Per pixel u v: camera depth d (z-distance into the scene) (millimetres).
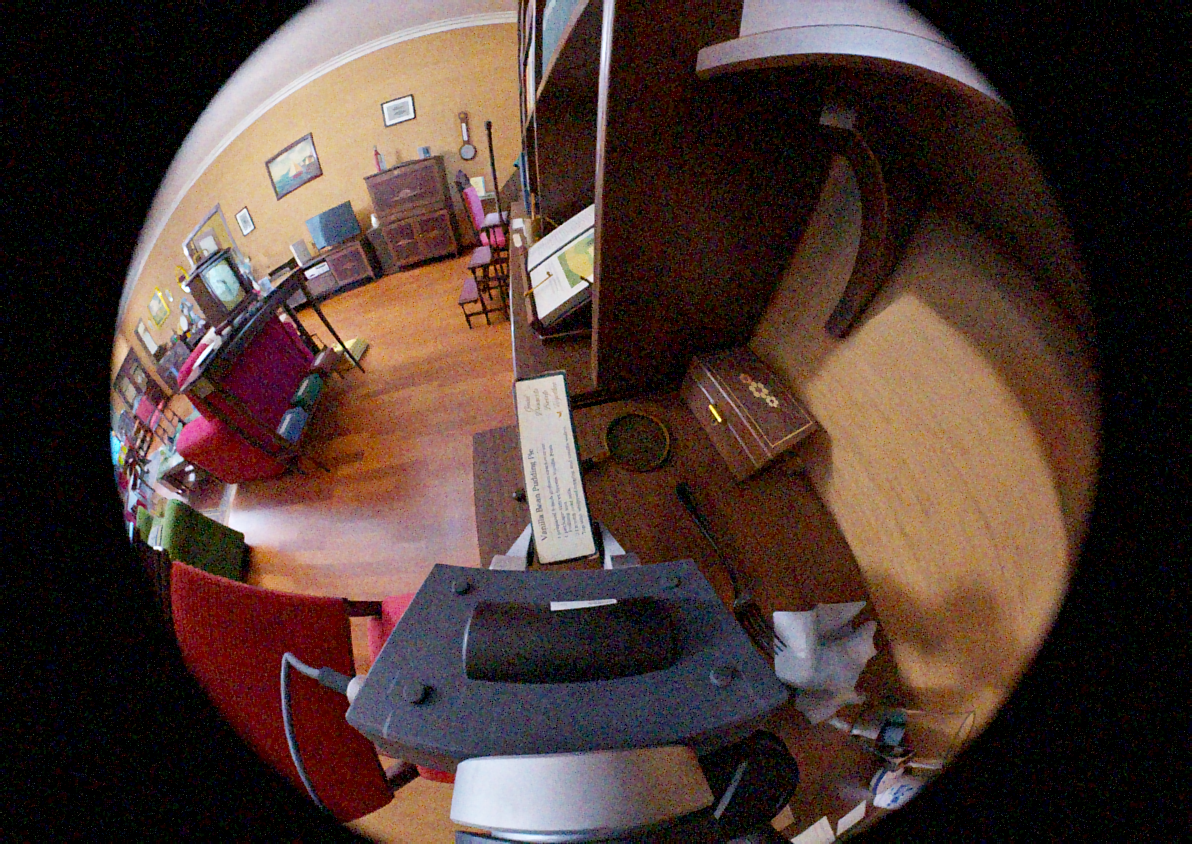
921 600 110
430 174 1739
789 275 252
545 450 130
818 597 180
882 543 174
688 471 278
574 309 341
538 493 121
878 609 160
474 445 281
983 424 78
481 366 1440
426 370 1399
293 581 518
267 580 449
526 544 114
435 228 2215
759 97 78
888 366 164
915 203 79
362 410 1168
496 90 1464
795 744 80
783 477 274
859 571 199
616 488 261
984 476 74
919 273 112
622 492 259
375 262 2240
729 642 53
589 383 327
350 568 659
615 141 118
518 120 1827
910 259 115
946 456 113
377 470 961
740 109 105
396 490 918
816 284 221
